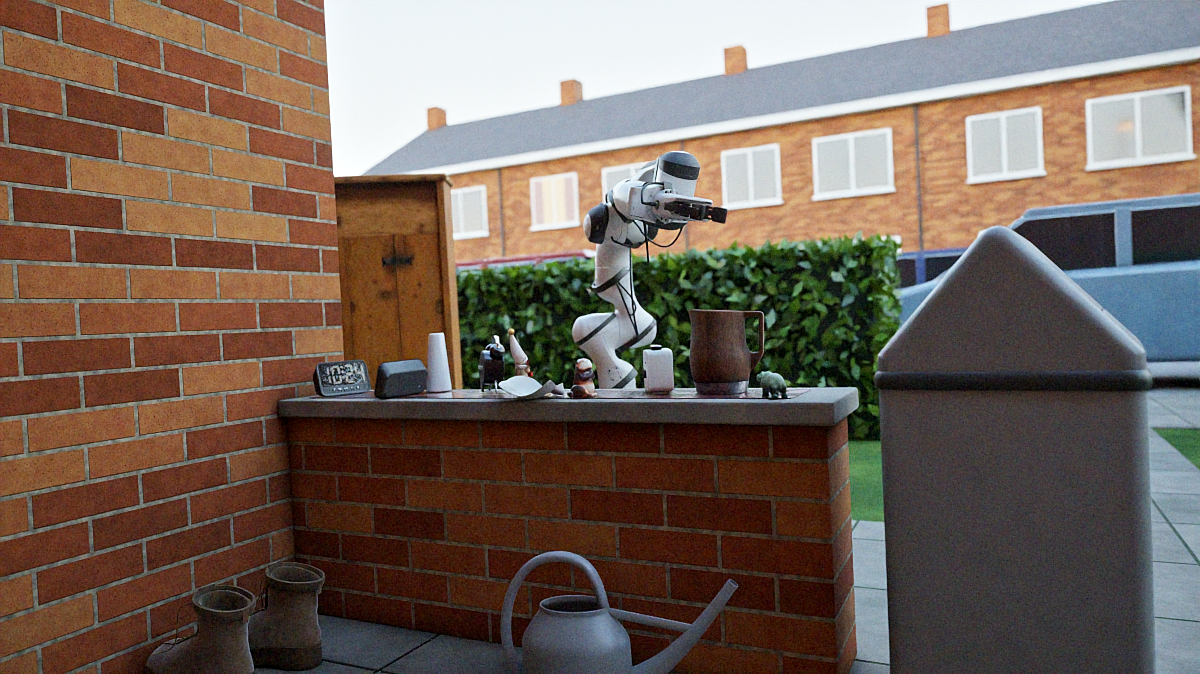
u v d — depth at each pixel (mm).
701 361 1684
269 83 2120
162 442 1818
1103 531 1163
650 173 2029
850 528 1686
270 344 2094
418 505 1945
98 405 1692
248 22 2066
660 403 1619
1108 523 1159
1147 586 1143
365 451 2013
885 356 1319
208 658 1630
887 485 1327
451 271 3211
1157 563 2195
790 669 1552
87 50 1697
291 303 2161
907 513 1308
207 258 1937
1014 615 1230
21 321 1565
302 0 2231
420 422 1932
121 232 1749
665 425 1648
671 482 1647
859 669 1638
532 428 1791
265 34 2113
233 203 2008
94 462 1681
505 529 1834
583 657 1441
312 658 1767
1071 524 1184
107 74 1733
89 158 1693
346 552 2056
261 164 2088
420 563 1949
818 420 1479
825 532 1511
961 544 1266
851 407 1630
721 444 1596
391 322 3068
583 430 1734
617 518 1705
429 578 1939
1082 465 1173
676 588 1651
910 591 1311
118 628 1715
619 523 1704
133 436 1758
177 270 1865
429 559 1936
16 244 1562
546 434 1775
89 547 1666
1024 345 1207
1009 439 1223
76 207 1666
